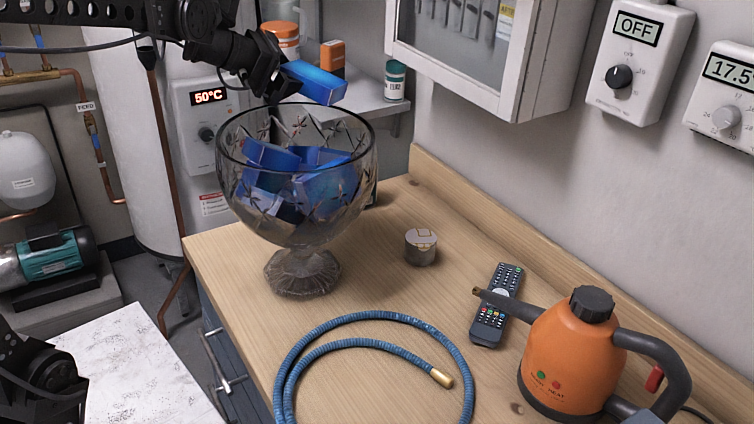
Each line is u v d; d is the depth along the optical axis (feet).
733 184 2.371
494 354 2.949
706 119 2.293
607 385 2.484
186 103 5.336
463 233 3.822
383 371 2.827
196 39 2.386
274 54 2.698
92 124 6.598
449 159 4.029
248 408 3.471
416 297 3.282
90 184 7.242
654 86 2.406
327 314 3.138
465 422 2.558
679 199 2.597
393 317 3.094
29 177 6.088
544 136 3.195
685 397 2.280
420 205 4.083
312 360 2.844
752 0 2.126
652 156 2.653
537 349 2.556
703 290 2.621
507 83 2.729
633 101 2.505
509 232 3.600
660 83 2.408
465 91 3.013
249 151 2.944
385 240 3.721
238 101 5.608
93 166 7.145
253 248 3.595
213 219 6.306
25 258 6.436
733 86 2.166
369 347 2.953
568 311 2.499
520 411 2.666
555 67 2.749
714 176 2.430
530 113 2.826
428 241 3.463
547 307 3.258
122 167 6.100
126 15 2.165
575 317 2.465
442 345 2.985
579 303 2.421
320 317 3.117
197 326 7.006
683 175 2.548
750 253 2.390
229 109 5.595
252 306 3.166
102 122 6.929
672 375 2.266
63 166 6.894
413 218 3.944
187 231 6.309
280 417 2.541
